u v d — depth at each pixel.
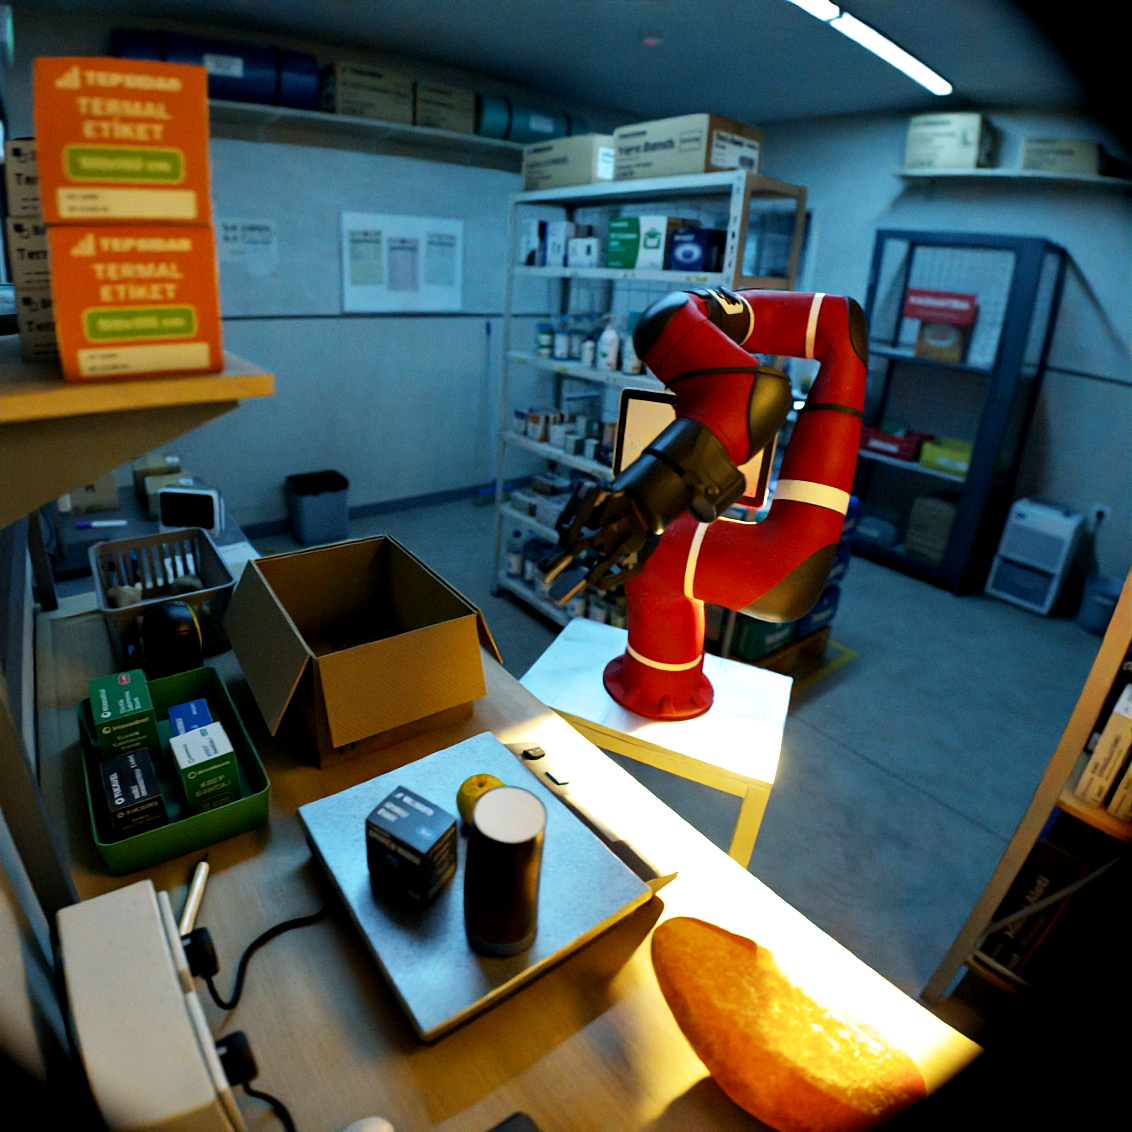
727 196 2.085
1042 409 3.145
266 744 0.890
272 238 3.236
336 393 3.692
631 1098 0.481
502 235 3.993
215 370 0.472
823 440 0.911
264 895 0.661
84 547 1.526
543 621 2.909
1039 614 3.071
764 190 1.972
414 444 4.089
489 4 2.546
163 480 1.833
